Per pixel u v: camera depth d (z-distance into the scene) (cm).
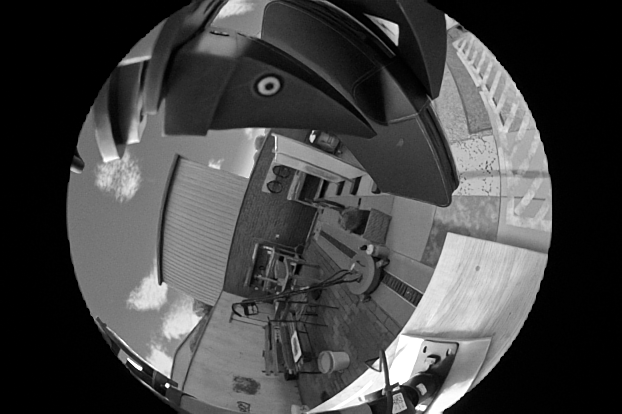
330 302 208.5
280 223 431.9
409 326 19.9
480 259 12.5
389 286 122.1
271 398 110.6
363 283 139.7
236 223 404.8
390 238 146.0
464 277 14.3
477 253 13.4
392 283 120.3
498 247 9.6
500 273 7.8
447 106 87.9
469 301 11.3
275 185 421.4
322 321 204.6
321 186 410.8
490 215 49.5
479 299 9.7
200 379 90.2
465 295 12.6
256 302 137.9
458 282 15.1
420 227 112.3
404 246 124.0
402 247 126.0
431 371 8.0
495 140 41.8
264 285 380.5
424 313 18.6
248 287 397.1
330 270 249.1
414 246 112.5
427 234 102.7
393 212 153.5
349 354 118.3
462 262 15.8
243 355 202.5
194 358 130.9
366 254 154.9
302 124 5.0
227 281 407.6
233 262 409.2
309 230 451.4
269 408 83.9
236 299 394.9
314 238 388.3
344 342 137.2
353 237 218.0
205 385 82.7
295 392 138.2
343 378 98.9
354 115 5.2
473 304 10.3
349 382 88.0
